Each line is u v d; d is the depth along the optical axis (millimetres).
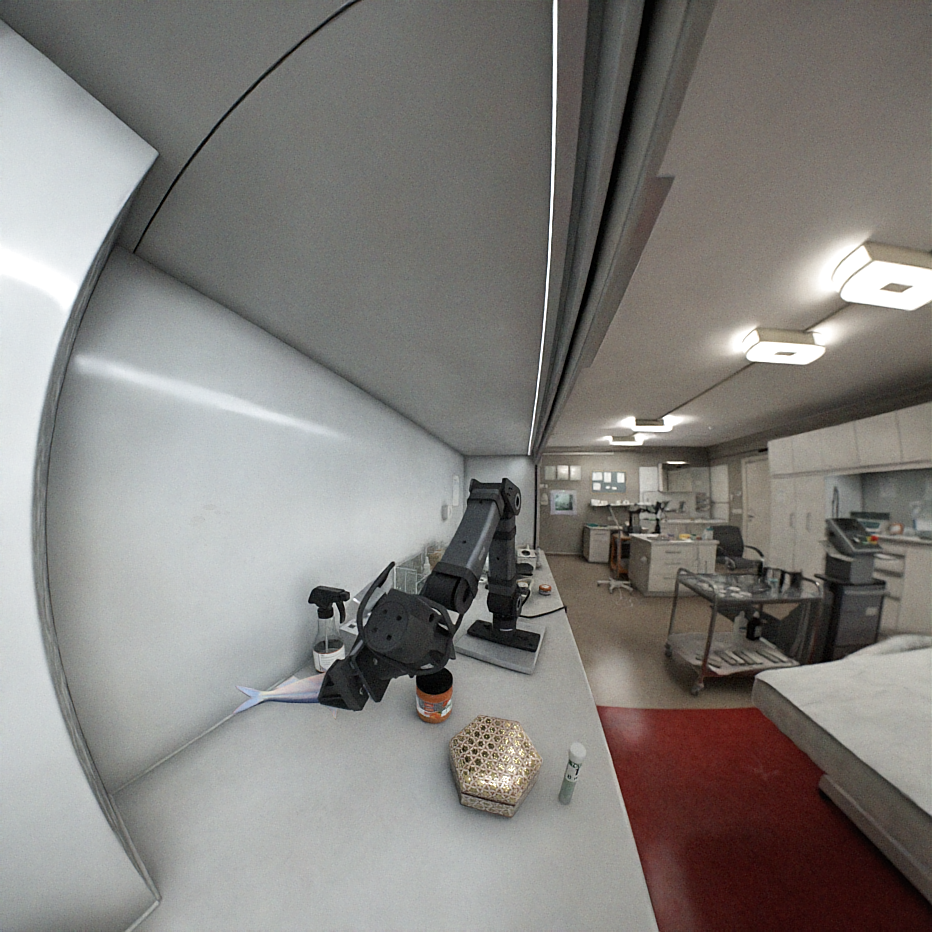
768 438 2522
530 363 488
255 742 229
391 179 148
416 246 224
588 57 57
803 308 671
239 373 316
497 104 91
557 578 3564
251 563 344
